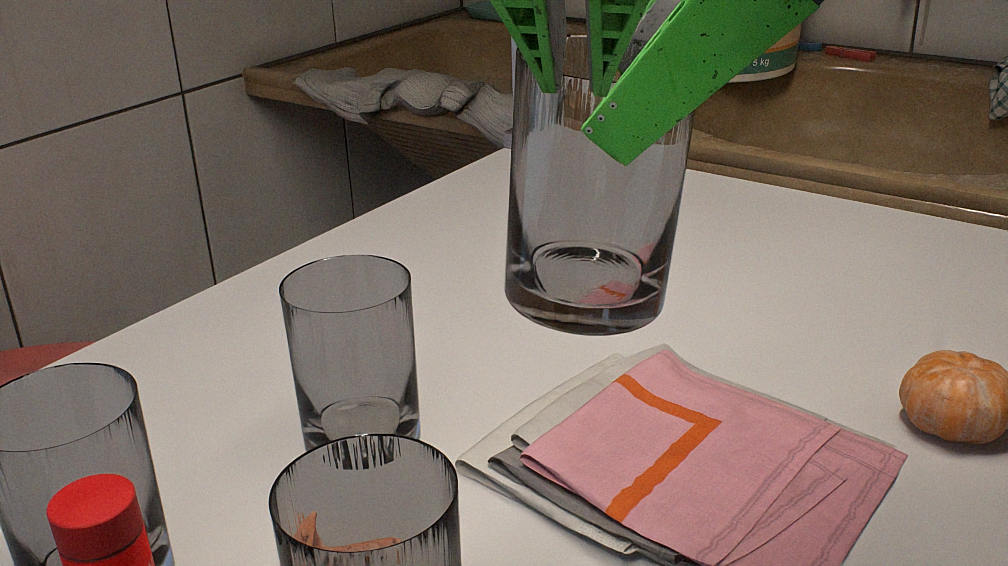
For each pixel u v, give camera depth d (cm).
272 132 156.6
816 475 49.5
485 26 178.4
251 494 51.1
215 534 48.3
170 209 143.4
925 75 138.8
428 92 129.0
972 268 72.5
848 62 144.2
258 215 158.1
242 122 151.0
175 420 57.5
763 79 136.1
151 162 138.8
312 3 157.4
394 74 132.1
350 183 175.1
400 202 88.2
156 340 66.4
